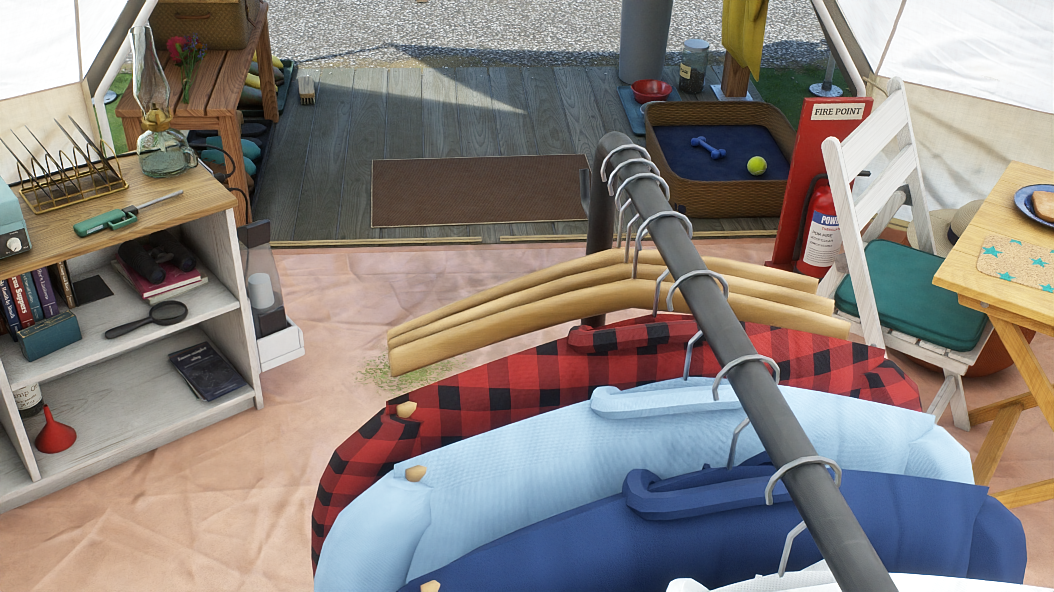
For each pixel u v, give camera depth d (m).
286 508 2.371
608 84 4.368
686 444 0.779
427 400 0.831
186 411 2.527
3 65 2.496
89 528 2.301
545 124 4.037
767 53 4.711
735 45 3.867
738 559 0.699
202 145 2.499
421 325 0.913
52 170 2.943
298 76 4.330
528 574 0.681
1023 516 2.425
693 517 0.686
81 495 2.382
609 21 4.975
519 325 0.888
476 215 3.448
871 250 2.457
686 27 4.944
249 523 2.331
